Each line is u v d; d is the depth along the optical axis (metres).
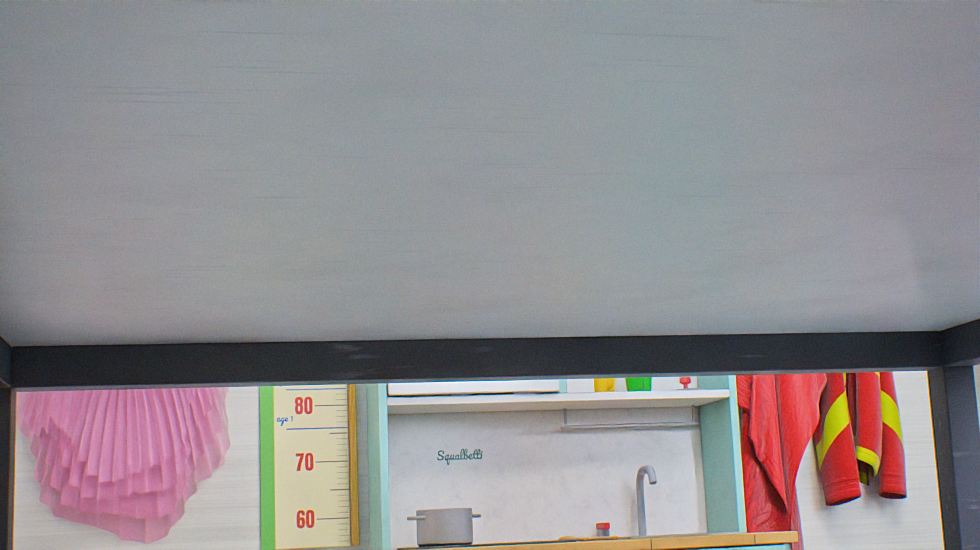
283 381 1.604
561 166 0.906
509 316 1.507
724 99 0.780
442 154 0.865
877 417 2.681
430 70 0.710
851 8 0.651
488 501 2.590
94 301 1.304
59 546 2.430
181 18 0.625
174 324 1.455
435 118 0.790
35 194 0.914
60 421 2.388
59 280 1.198
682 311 1.529
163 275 1.198
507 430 2.623
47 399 2.375
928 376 1.814
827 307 1.549
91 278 1.196
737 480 2.536
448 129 0.813
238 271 1.196
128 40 0.649
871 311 1.594
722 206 1.039
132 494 2.424
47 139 0.796
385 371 1.629
